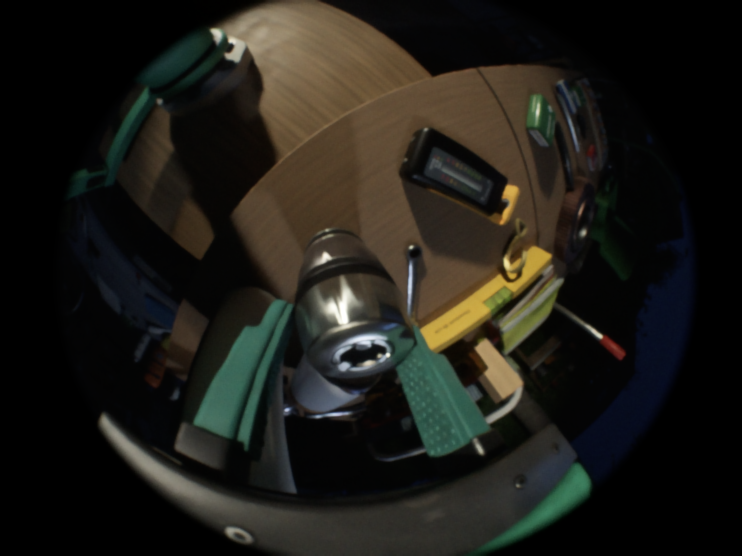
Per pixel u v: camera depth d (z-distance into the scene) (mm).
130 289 249
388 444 2000
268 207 120
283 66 114
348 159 117
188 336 154
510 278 227
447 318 243
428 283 208
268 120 174
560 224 224
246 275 143
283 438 64
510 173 154
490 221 184
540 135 113
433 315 246
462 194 135
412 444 1853
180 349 159
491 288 235
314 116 193
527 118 109
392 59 143
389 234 161
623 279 225
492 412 298
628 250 227
